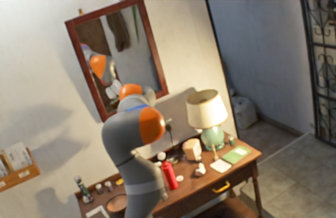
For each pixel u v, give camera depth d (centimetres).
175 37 184.7
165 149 203.2
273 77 311.8
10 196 168.4
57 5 152.4
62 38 158.3
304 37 237.1
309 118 272.2
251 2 292.0
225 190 175.1
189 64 193.5
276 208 208.6
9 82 152.7
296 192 216.1
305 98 277.6
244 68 356.7
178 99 197.0
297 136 310.3
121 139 99.4
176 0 178.4
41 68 158.0
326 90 245.2
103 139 101.4
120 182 185.9
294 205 205.2
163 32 180.8
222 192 175.0
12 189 167.9
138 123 99.5
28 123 162.6
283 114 321.2
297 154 256.2
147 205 98.6
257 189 187.2
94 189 186.9
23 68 153.9
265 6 275.6
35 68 156.6
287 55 277.1
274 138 320.5
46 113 165.5
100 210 167.3
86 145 180.2
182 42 187.5
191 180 171.0
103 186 189.0
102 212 165.3
